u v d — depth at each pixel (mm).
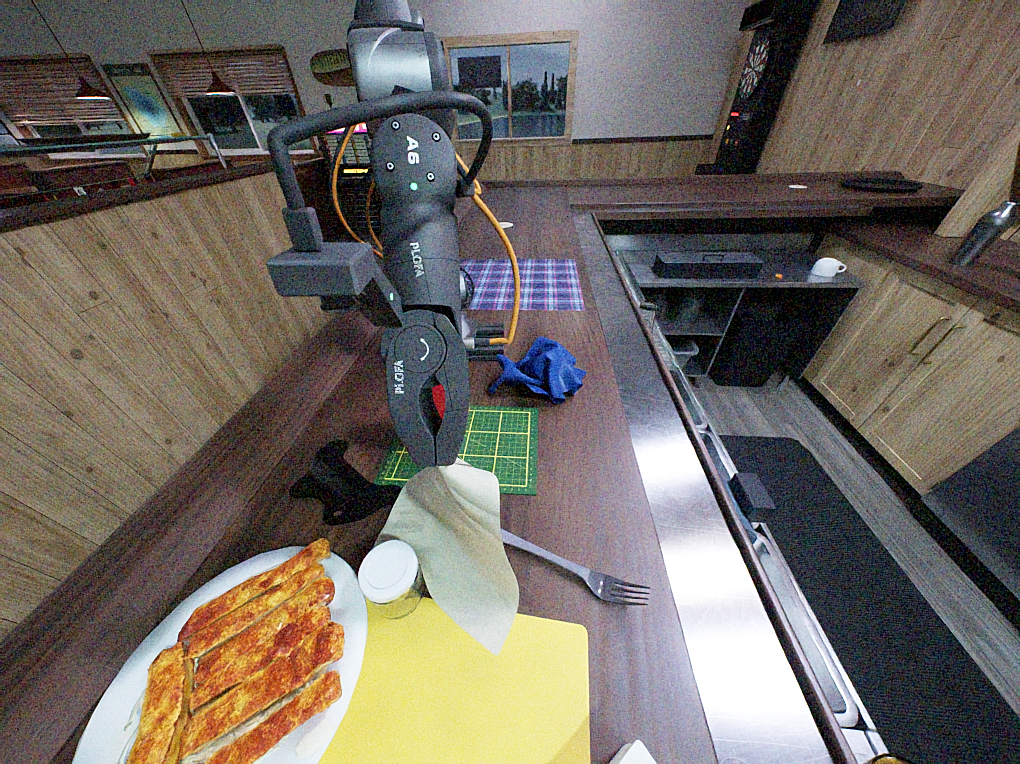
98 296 1428
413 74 252
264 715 288
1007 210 1305
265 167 2214
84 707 308
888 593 1285
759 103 3298
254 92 4626
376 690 312
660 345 1315
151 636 335
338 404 627
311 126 132
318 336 759
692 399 1058
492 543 311
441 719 296
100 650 332
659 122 4528
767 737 303
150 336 1621
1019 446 1178
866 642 1171
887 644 1166
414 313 270
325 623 317
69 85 4771
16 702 296
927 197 1741
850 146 2529
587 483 480
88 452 1411
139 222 1566
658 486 504
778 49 3057
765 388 2219
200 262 1847
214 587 370
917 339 1520
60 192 4638
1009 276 1341
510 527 432
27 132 5262
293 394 611
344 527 439
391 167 249
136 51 4510
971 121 1828
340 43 4290
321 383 653
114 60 4590
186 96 4716
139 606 362
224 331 1998
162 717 281
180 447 1771
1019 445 1178
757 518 648
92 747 278
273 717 270
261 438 534
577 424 570
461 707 302
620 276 1108
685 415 602
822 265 1744
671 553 428
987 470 1258
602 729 290
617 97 4402
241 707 277
